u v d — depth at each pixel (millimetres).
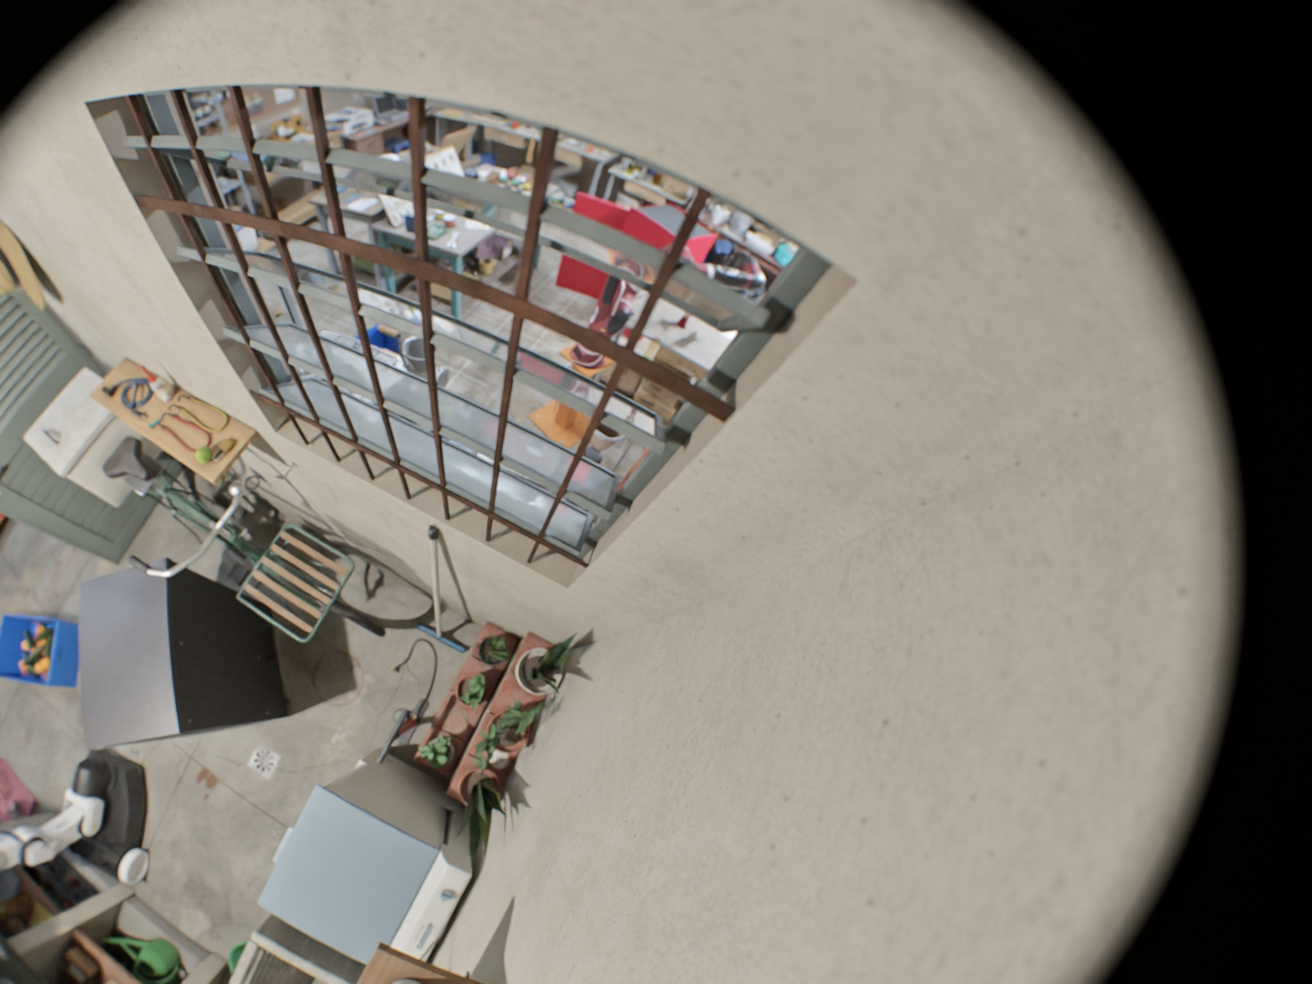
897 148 106
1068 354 120
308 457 965
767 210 169
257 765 1676
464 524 928
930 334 173
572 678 1294
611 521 719
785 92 111
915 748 196
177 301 518
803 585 413
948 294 148
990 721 154
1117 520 110
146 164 290
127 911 1143
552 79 146
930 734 191
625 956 323
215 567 1941
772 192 159
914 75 74
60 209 347
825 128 117
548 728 1237
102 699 906
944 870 134
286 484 1395
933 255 137
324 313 2658
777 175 150
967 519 226
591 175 3397
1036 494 170
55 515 1283
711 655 542
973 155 87
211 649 1273
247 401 808
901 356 196
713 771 397
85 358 1142
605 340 318
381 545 1504
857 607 315
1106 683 97
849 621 318
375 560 1907
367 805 1081
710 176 167
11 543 1614
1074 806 89
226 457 926
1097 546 120
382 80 164
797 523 388
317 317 2634
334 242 320
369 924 911
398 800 1274
